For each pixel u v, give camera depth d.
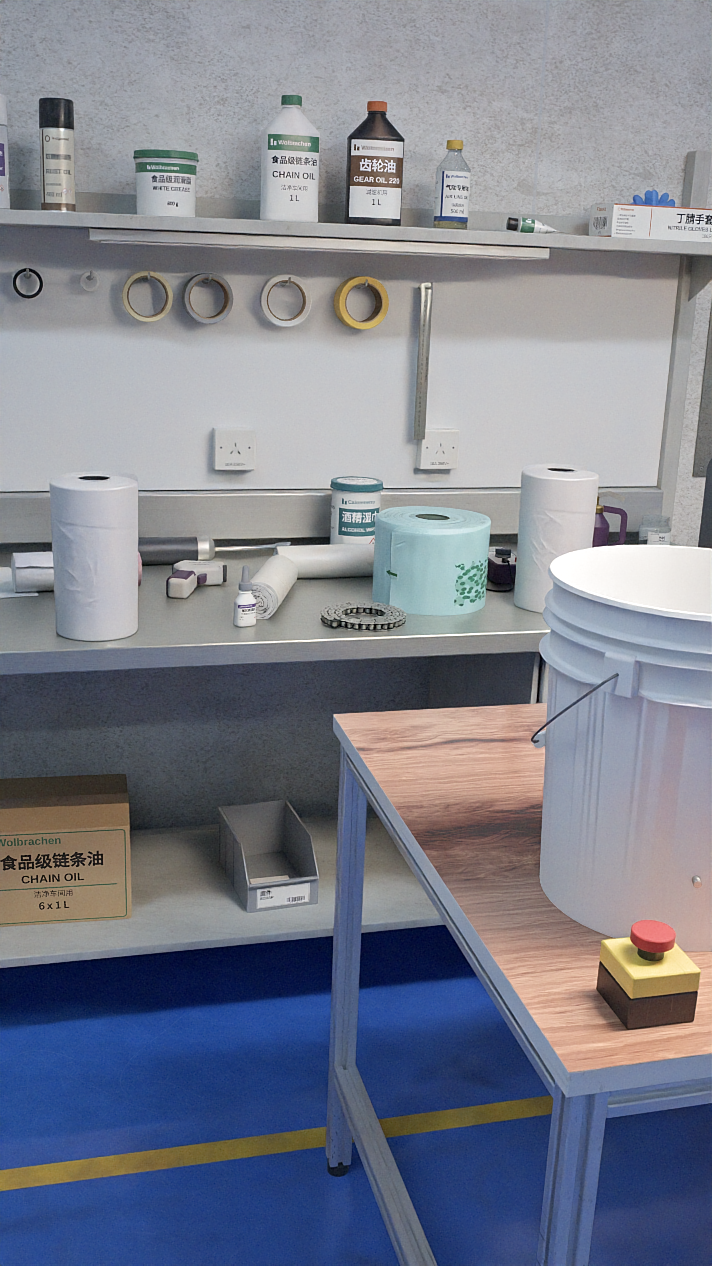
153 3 2.380
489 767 1.700
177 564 2.398
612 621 1.190
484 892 1.360
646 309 2.788
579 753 1.257
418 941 2.810
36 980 2.599
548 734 1.325
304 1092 2.282
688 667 1.154
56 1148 2.111
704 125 2.722
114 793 2.527
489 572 2.525
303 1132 2.174
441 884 1.387
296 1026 2.479
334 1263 1.890
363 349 2.654
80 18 2.356
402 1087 2.307
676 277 2.784
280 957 2.723
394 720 1.861
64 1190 2.016
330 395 2.665
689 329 2.807
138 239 2.285
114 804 2.477
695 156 2.695
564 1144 1.099
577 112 2.645
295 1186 2.047
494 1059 2.399
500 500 2.792
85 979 2.610
